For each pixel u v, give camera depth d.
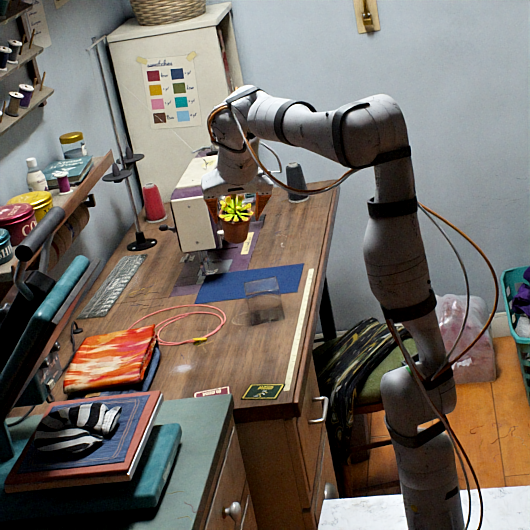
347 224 3.877
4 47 2.493
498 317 3.927
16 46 2.555
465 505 1.941
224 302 2.702
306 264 2.841
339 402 2.761
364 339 2.958
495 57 3.633
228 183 2.061
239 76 3.693
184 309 2.705
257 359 2.380
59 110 2.963
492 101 3.682
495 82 3.660
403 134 1.640
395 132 1.629
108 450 1.838
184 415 2.118
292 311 2.582
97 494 1.832
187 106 3.448
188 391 2.297
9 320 1.817
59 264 2.813
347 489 2.904
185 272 2.937
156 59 3.407
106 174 3.286
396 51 3.657
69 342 2.640
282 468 2.253
